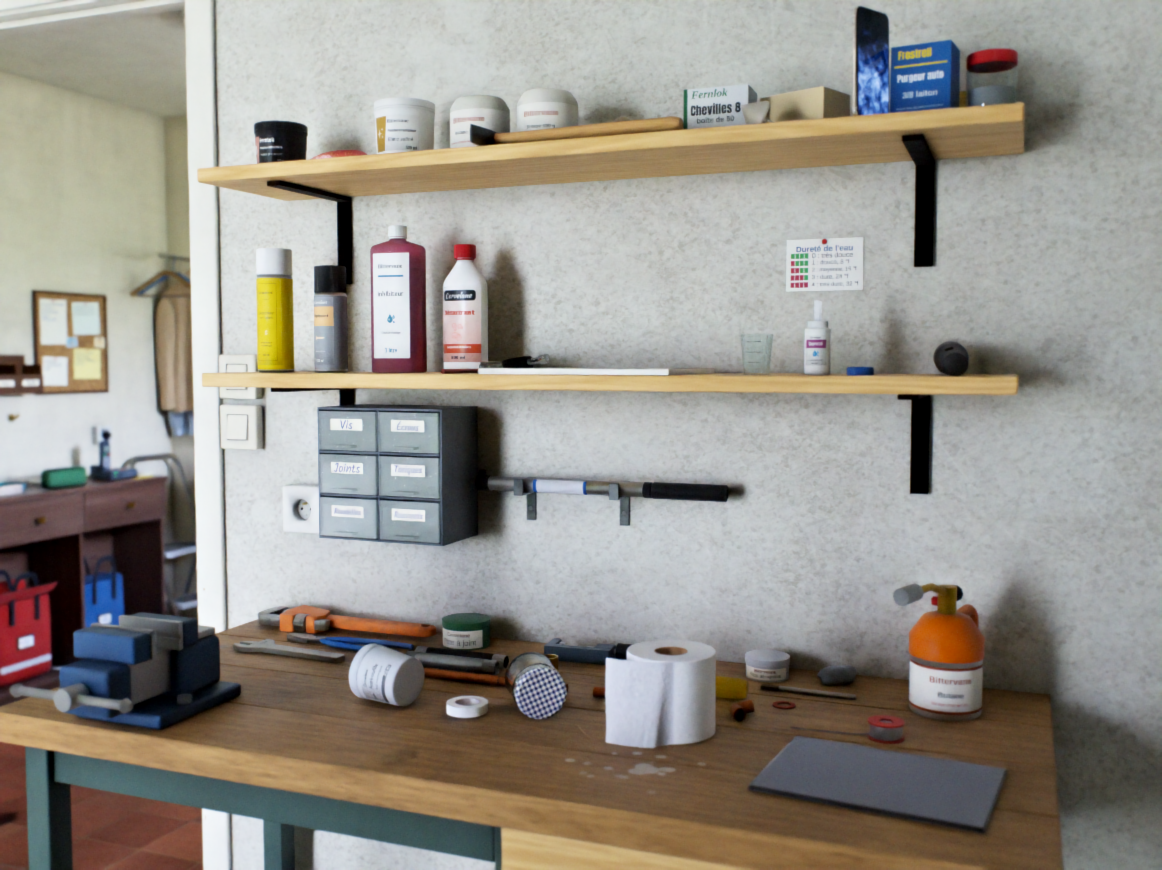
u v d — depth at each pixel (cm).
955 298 156.8
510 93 180.2
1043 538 154.3
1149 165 146.9
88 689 136.7
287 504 196.3
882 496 162.0
